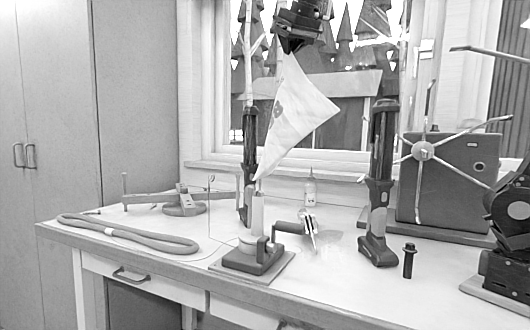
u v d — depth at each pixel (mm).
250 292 532
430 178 798
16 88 1252
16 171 1335
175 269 610
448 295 515
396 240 772
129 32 1150
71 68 1070
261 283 536
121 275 826
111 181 1133
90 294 949
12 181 1362
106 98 1085
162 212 975
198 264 613
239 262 566
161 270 629
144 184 1283
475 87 963
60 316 1315
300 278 564
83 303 930
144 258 649
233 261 572
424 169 802
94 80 1039
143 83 1232
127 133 1181
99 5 1030
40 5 1108
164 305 1465
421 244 748
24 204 1338
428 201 807
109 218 907
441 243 757
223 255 641
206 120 1459
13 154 1256
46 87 1154
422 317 452
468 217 770
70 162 1142
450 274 592
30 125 1237
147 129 1272
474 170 752
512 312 470
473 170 753
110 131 1111
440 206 796
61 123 1138
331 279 562
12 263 1461
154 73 1281
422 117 1041
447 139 749
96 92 1053
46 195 1247
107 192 1122
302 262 632
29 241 1358
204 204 1027
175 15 1365
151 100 1279
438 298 505
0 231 1477
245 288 536
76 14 1023
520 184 471
